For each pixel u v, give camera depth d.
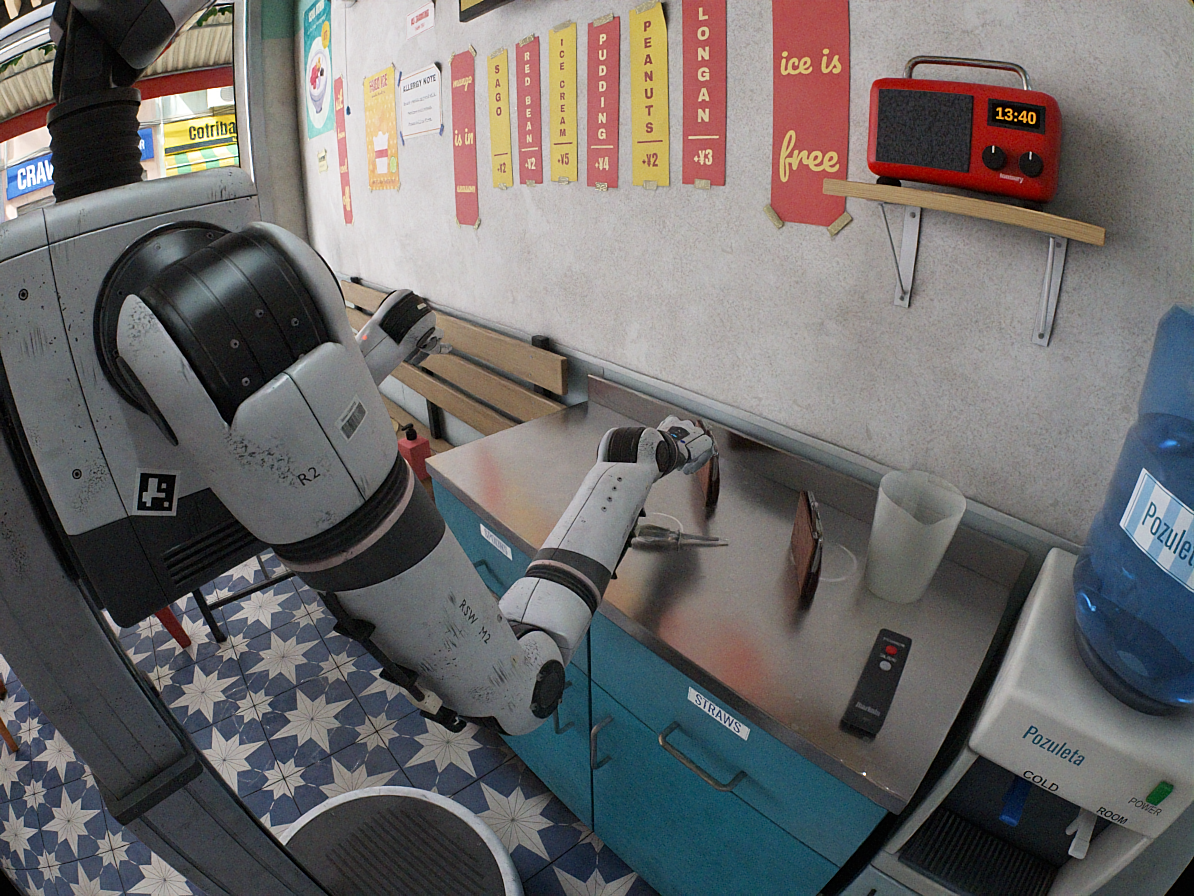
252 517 0.232
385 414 0.276
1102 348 0.500
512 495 0.910
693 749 0.649
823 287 0.784
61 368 0.215
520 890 0.803
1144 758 0.291
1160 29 0.276
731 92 0.779
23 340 0.192
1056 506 0.593
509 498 0.902
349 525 0.257
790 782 0.526
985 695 0.544
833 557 0.746
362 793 0.956
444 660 0.328
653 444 0.628
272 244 0.221
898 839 0.555
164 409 0.189
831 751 0.471
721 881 0.711
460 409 1.711
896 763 0.446
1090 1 0.342
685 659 0.599
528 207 1.251
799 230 0.782
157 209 0.240
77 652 0.291
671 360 1.069
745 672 0.574
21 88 1.883
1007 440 0.631
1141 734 0.312
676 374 1.070
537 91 1.100
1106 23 0.341
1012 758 0.413
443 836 0.888
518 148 1.209
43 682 0.263
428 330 0.730
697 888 0.782
